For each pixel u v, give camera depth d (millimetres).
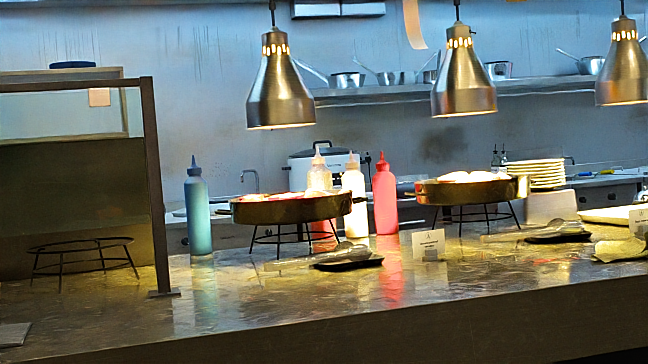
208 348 1124
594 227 2013
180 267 1859
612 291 1312
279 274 1633
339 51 4554
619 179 4166
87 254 1898
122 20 4210
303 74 4497
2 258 1844
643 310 1330
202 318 1240
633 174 4391
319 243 2127
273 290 1446
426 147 4721
